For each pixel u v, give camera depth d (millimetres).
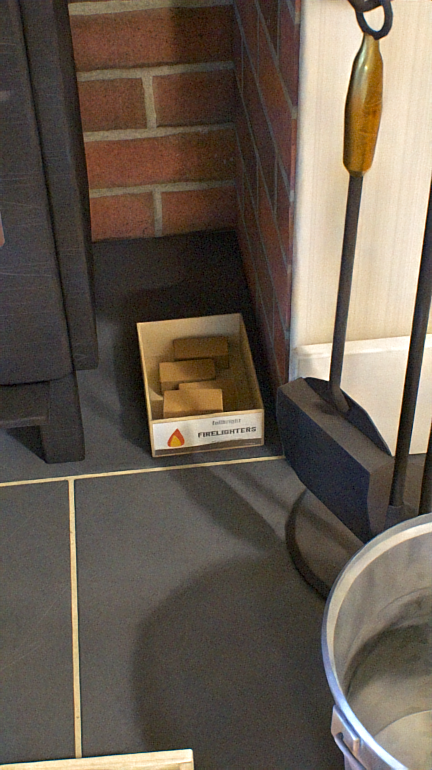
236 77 1205
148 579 991
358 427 847
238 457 1096
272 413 1140
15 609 970
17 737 881
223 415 1071
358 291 964
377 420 1052
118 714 894
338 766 858
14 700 905
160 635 948
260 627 951
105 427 1130
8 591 984
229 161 1306
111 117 1249
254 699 901
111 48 1193
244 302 1271
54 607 971
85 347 978
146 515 1044
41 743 877
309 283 952
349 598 732
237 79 1197
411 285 966
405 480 1048
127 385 1174
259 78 1019
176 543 1019
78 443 1080
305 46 803
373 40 637
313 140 856
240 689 908
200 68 1221
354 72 651
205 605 969
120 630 952
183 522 1037
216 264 1324
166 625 955
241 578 989
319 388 874
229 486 1069
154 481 1075
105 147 1275
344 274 750
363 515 893
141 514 1045
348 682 765
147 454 1101
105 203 1326
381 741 868
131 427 1129
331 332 993
